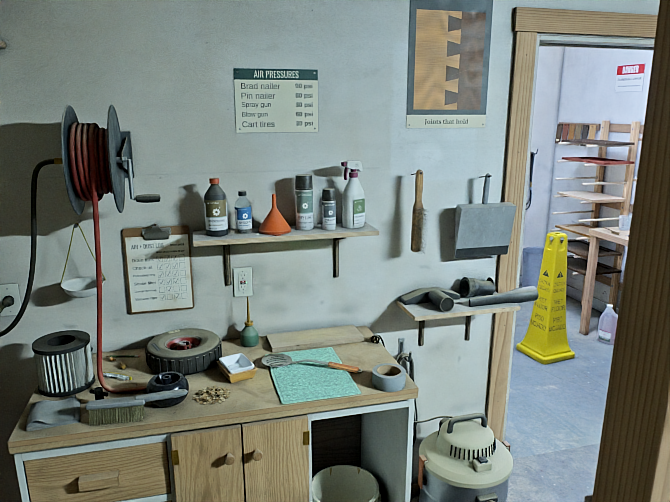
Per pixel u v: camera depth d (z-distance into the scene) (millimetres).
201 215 2015
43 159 1836
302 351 2037
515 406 3386
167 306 2048
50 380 1705
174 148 1935
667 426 530
